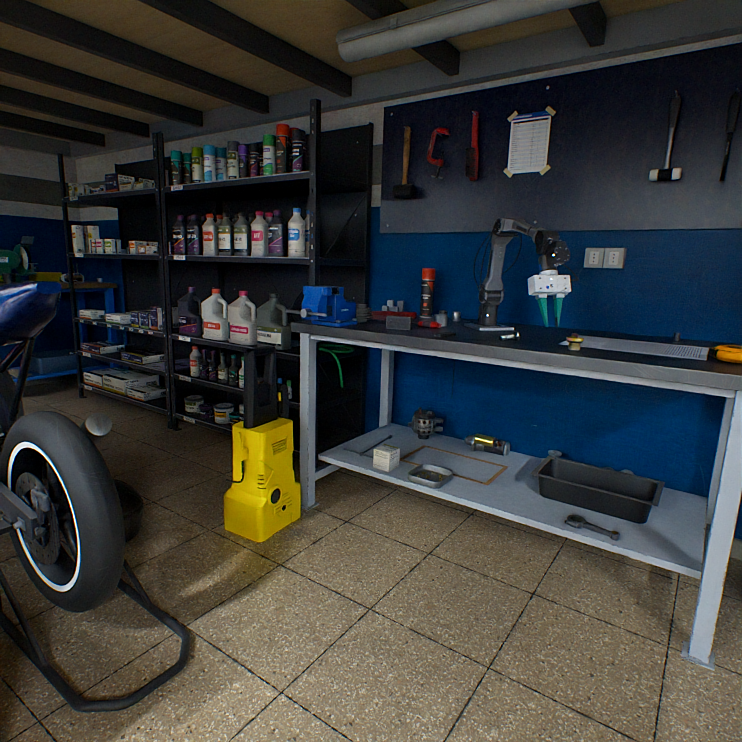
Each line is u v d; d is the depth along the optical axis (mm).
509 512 1773
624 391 2111
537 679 1353
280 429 2008
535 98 2122
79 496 1281
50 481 1452
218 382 2957
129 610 1570
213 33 1910
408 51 2231
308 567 1821
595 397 2181
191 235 2891
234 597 1646
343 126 2713
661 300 1985
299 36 2116
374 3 1693
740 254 1822
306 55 2279
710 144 1809
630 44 1859
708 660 1418
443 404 2616
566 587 1751
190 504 2265
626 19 1855
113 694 1266
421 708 1253
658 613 1631
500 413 2443
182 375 3108
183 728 1180
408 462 2193
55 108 3066
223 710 1230
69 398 3902
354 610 1601
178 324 3358
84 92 2641
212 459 2787
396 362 2744
